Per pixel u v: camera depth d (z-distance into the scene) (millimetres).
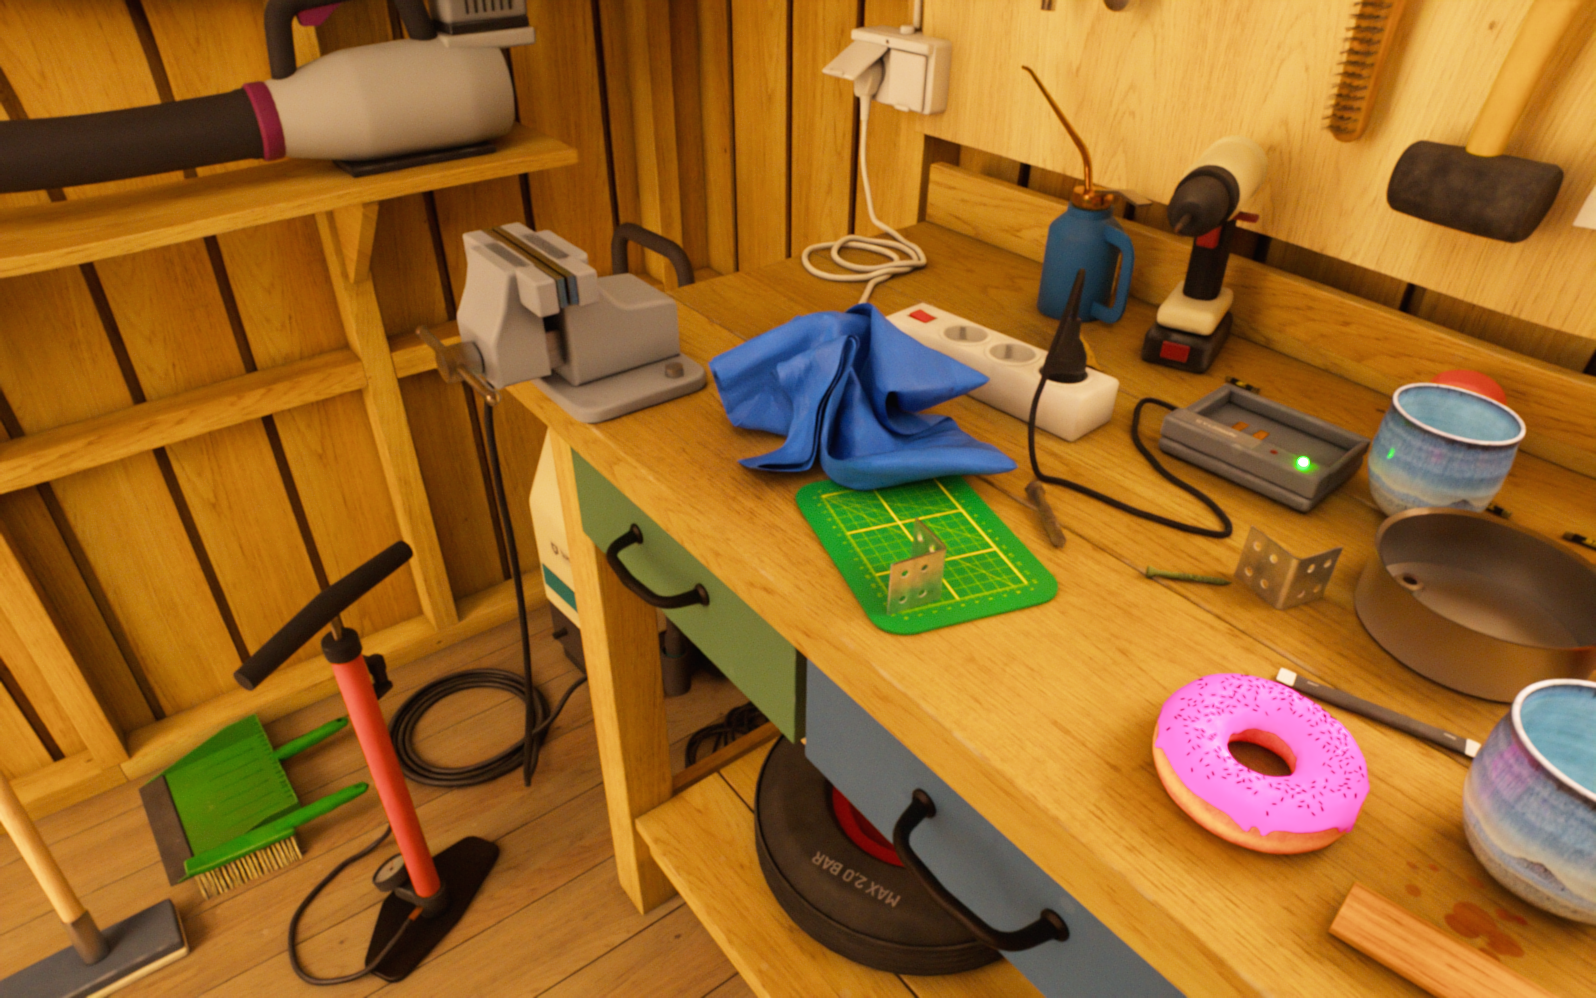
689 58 1657
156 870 1468
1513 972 397
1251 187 787
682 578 835
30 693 1508
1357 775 464
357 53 1203
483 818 1564
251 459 1563
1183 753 477
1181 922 437
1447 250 781
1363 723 536
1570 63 684
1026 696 553
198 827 1532
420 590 1844
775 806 1203
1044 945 583
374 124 1213
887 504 707
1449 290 791
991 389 826
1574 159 697
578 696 1786
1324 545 673
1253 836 452
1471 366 789
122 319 1353
